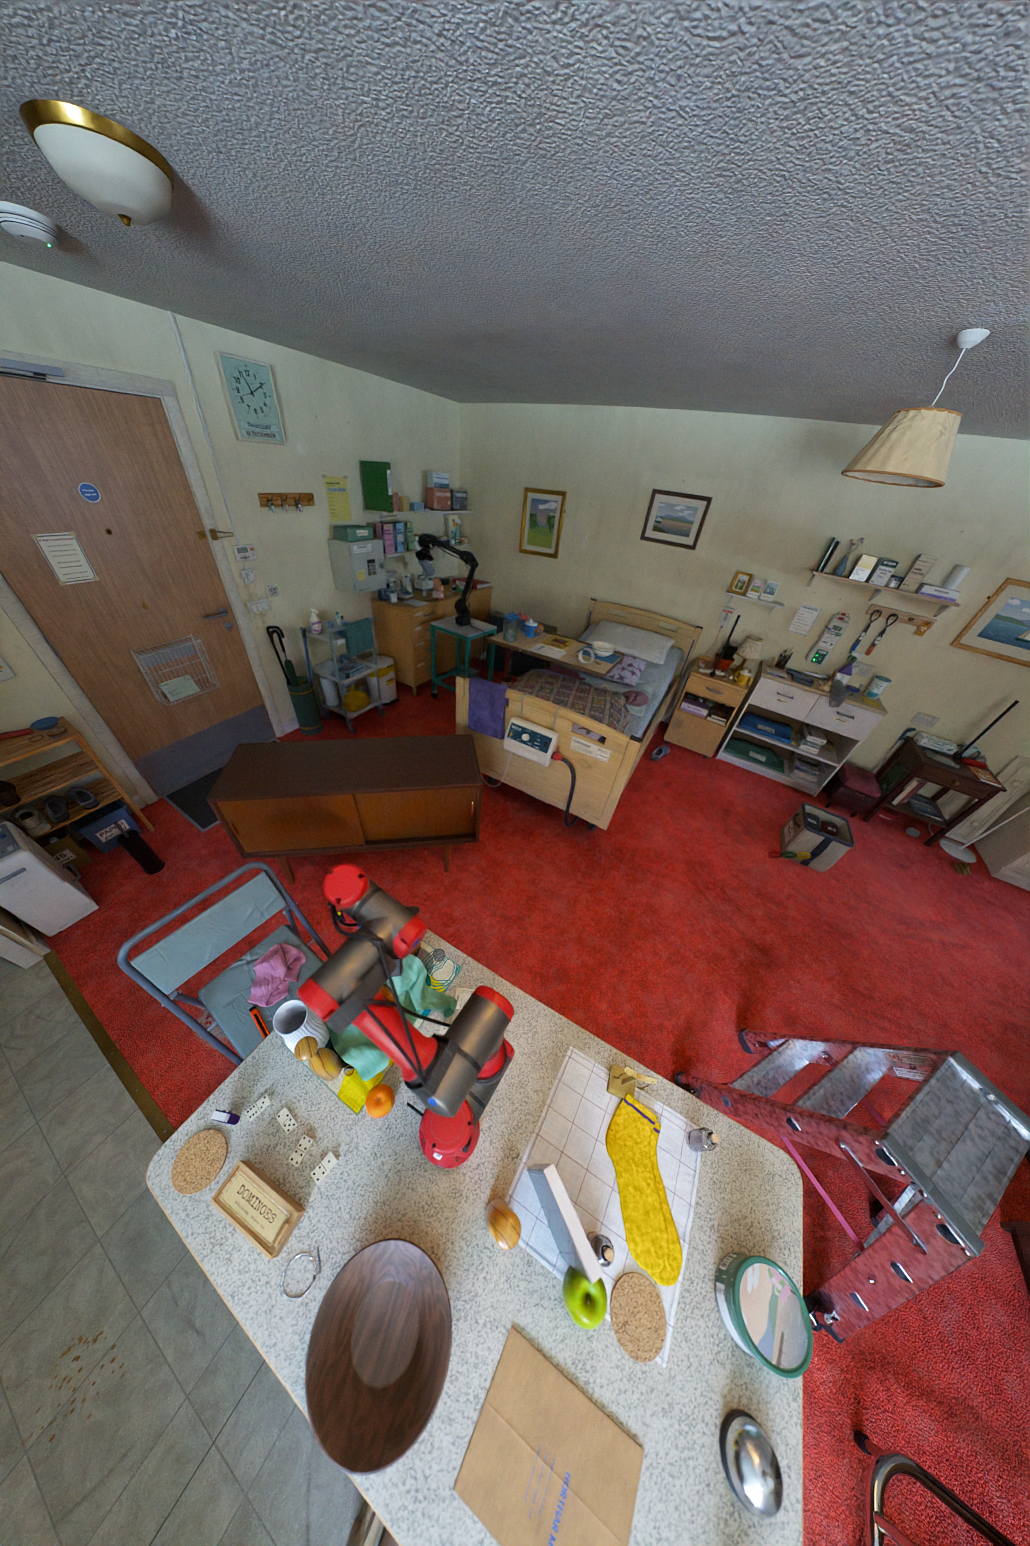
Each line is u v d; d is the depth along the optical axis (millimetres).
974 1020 1659
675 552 2866
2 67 533
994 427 1631
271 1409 792
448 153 660
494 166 681
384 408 2511
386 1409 460
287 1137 696
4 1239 933
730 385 1763
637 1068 847
